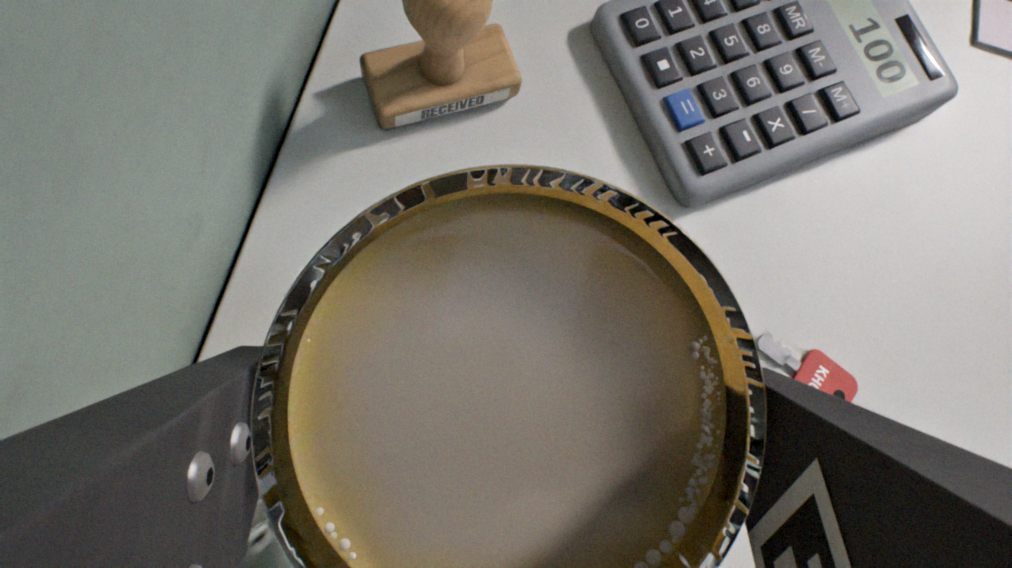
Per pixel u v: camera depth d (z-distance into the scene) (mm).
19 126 133
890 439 86
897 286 309
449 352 115
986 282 316
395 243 114
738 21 313
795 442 101
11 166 134
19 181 137
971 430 297
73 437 70
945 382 301
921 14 349
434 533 116
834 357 296
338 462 114
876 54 316
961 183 328
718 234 302
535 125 303
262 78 249
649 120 298
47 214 149
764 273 301
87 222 165
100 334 187
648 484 118
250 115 247
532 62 310
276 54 255
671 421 118
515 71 288
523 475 117
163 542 77
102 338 188
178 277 226
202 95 206
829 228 311
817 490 93
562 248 116
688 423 119
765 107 304
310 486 114
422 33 240
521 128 301
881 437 86
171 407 82
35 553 53
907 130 331
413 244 114
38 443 68
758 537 111
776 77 306
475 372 116
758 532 111
